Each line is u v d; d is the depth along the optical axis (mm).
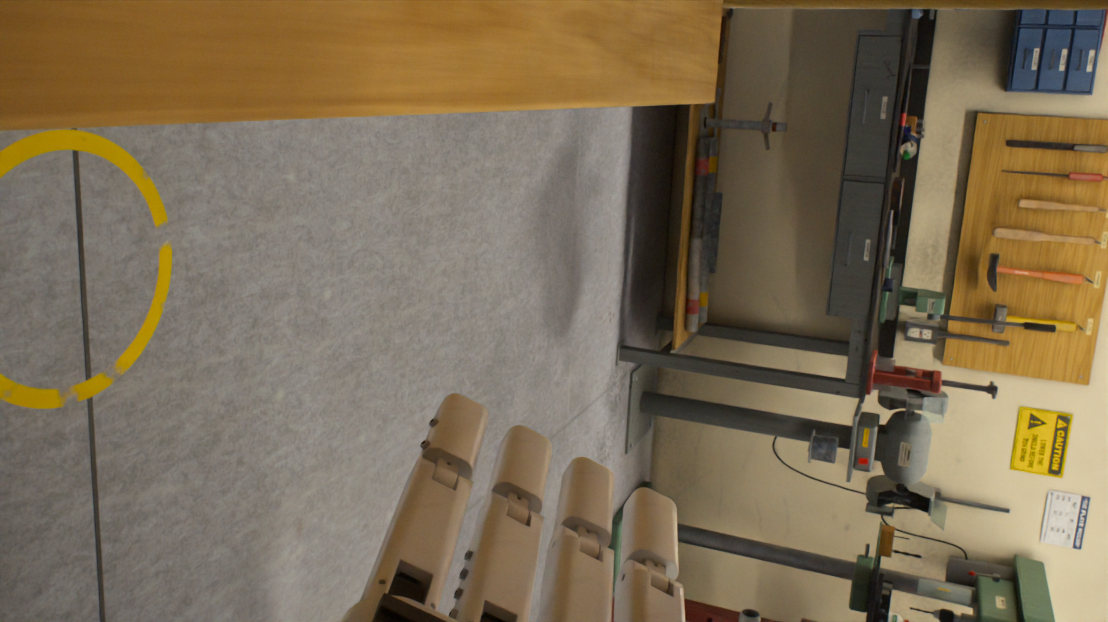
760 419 3746
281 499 1741
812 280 3867
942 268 3672
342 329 1857
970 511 3795
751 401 4055
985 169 3536
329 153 1746
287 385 1715
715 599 4282
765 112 3819
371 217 1903
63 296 1245
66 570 1305
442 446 244
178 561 1509
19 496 1220
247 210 1557
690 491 4234
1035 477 3681
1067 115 3422
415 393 2162
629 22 547
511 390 2679
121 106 219
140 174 1339
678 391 4171
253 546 1681
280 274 1657
